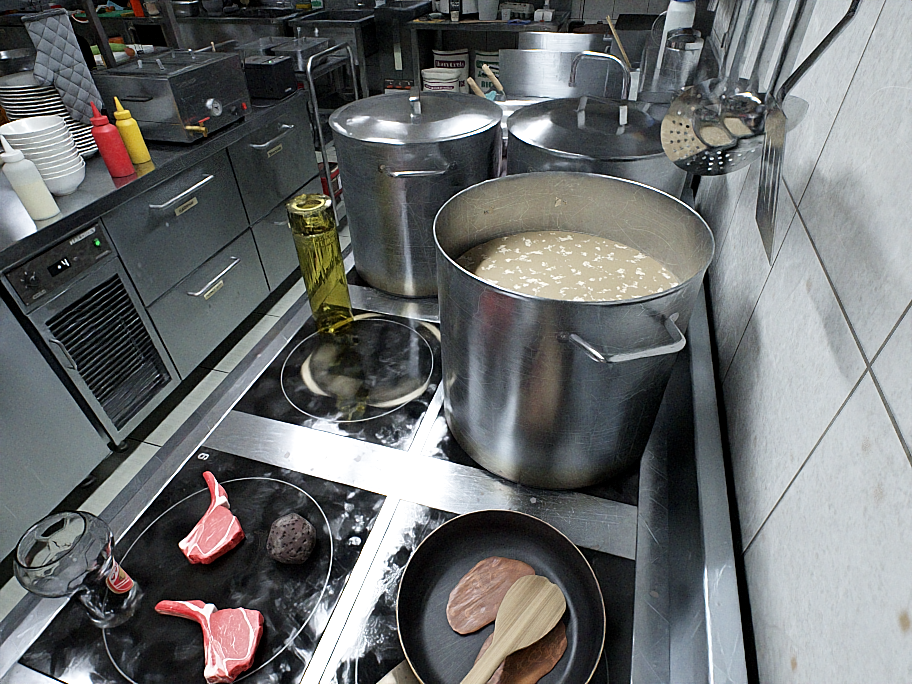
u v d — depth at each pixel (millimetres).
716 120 486
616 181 701
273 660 532
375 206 919
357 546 627
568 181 727
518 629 518
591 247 737
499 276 684
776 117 337
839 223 426
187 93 1700
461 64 4200
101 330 1669
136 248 1624
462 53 4157
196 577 600
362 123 896
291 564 611
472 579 584
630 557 607
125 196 1533
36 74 1423
